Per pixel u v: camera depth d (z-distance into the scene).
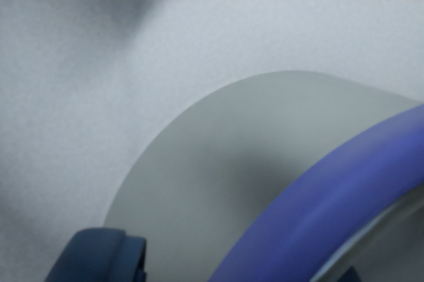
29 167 0.131
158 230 0.103
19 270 0.131
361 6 0.161
